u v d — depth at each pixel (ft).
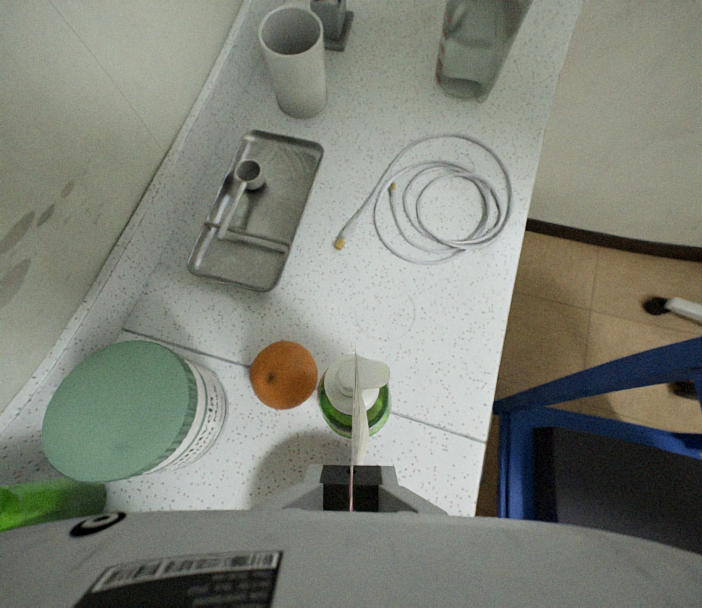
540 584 0.229
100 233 1.384
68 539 0.273
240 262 1.615
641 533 2.627
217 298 1.571
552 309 4.223
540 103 1.836
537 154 1.743
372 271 1.584
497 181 1.705
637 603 0.232
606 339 4.091
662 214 3.866
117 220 1.440
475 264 1.575
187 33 1.569
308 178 1.746
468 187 1.702
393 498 0.372
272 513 0.290
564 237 4.472
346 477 0.413
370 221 1.666
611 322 4.150
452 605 0.210
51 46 1.151
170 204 1.612
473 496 1.292
